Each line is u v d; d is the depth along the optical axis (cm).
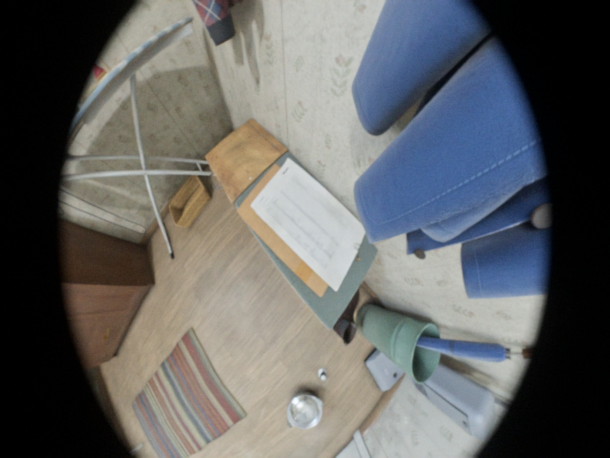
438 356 27.7
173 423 37.6
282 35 18.0
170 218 81.7
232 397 53.8
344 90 19.7
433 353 30.2
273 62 25.1
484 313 14.2
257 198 41.3
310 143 38.5
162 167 62.2
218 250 79.2
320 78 21.2
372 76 8.4
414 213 8.2
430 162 6.0
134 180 46.7
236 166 45.2
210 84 58.4
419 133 6.4
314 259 37.3
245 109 55.4
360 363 66.0
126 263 47.4
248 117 59.2
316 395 59.5
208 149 89.2
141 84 25.8
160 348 54.3
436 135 5.2
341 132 27.2
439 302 28.2
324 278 36.1
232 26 16.0
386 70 6.7
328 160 37.4
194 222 82.7
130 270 48.9
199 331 63.7
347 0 8.3
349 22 10.6
